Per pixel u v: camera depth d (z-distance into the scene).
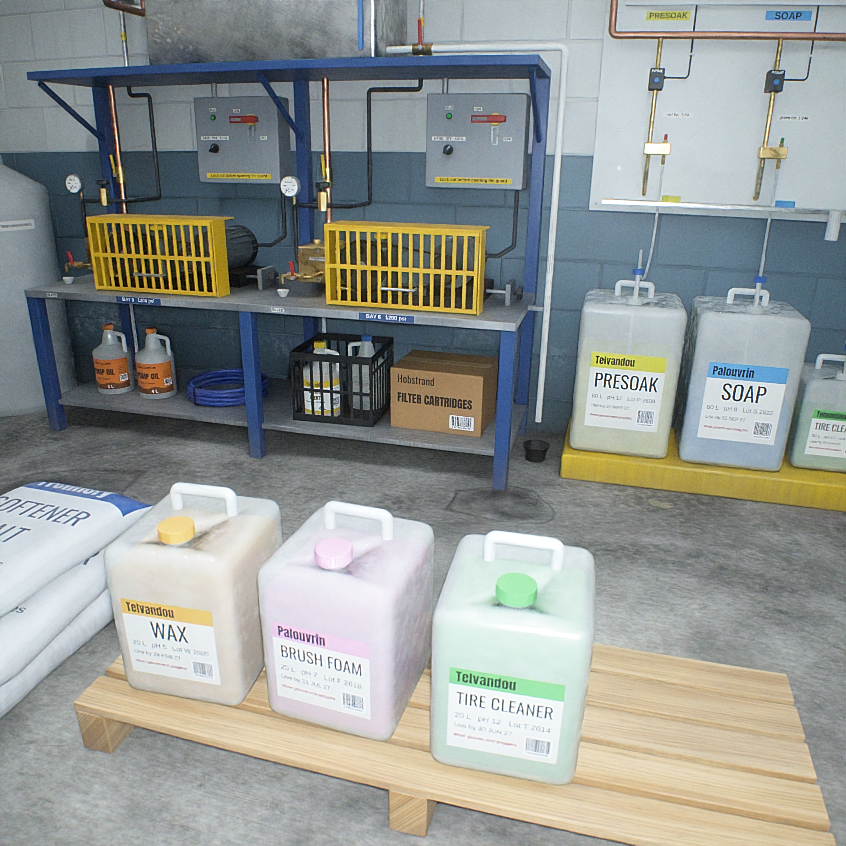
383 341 2.919
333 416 2.730
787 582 1.991
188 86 2.941
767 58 2.354
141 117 3.045
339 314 2.447
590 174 2.656
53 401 2.933
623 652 1.522
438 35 2.621
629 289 2.767
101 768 1.344
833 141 2.388
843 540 2.217
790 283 2.603
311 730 1.301
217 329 3.319
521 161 2.582
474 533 2.238
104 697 1.364
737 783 1.192
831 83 2.329
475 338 3.004
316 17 2.316
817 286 2.582
